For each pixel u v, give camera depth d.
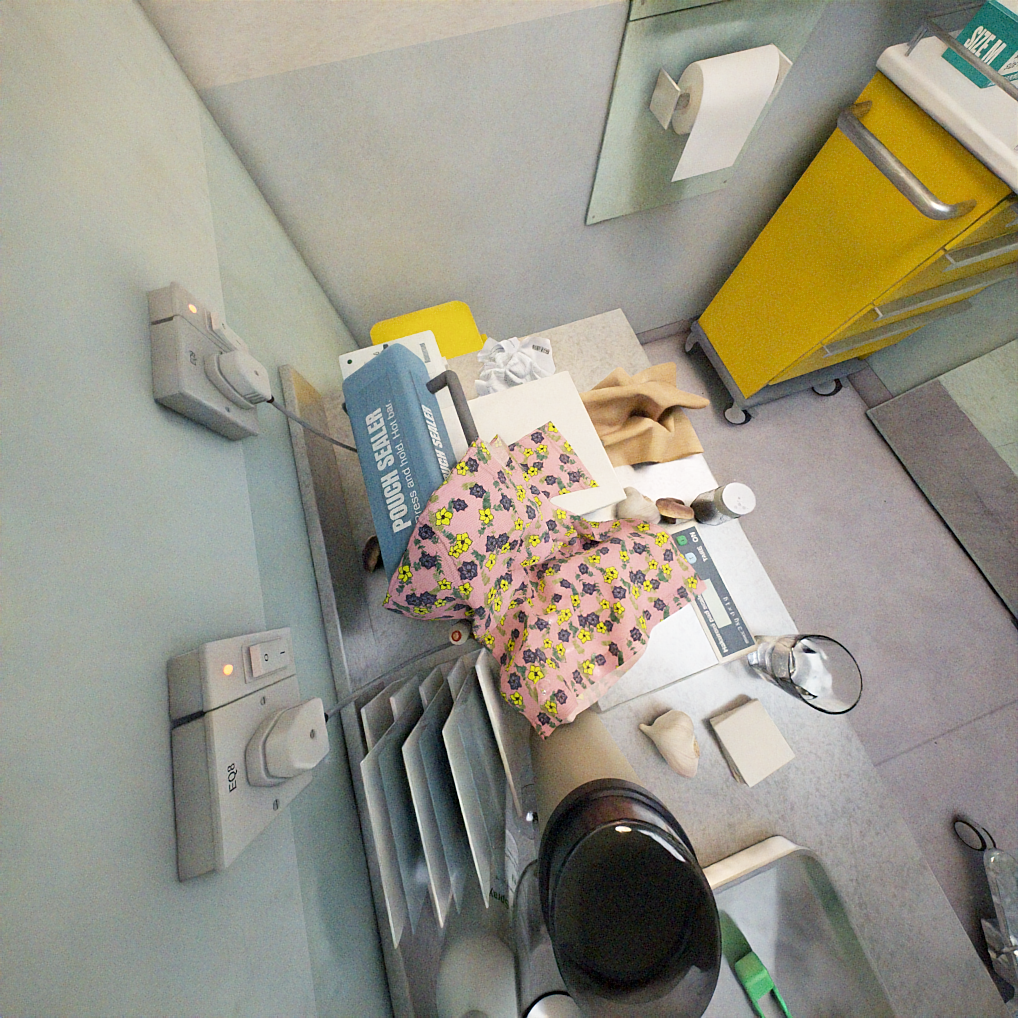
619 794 0.233
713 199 1.027
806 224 0.963
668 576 0.435
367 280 0.898
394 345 0.372
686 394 0.487
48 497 0.180
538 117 0.699
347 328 1.015
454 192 0.774
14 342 0.188
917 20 0.767
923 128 0.709
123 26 0.391
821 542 1.387
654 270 1.224
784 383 1.369
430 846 0.242
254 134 0.587
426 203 0.776
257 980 0.201
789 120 0.881
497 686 0.446
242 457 0.346
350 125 0.617
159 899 0.170
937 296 0.895
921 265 0.777
